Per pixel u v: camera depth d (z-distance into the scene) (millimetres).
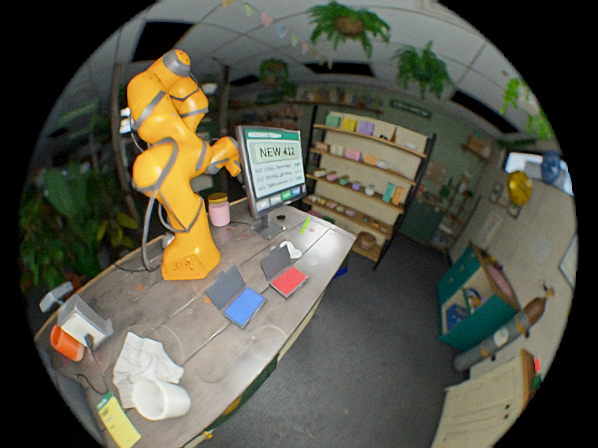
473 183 1791
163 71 146
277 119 3597
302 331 1209
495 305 604
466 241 1870
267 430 559
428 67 478
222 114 2134
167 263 389
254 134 375
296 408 714
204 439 389
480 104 565
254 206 447
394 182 1582
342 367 982
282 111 3391
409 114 1981
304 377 907
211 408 181
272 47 1058
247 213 783
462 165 1807
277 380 869
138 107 145
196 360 256
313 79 2220
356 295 1566
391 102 2033
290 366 966
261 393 774
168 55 114
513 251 692
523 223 547
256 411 661
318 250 625
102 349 151
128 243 1099
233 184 3703
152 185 201
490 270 777
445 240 2450
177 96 265
